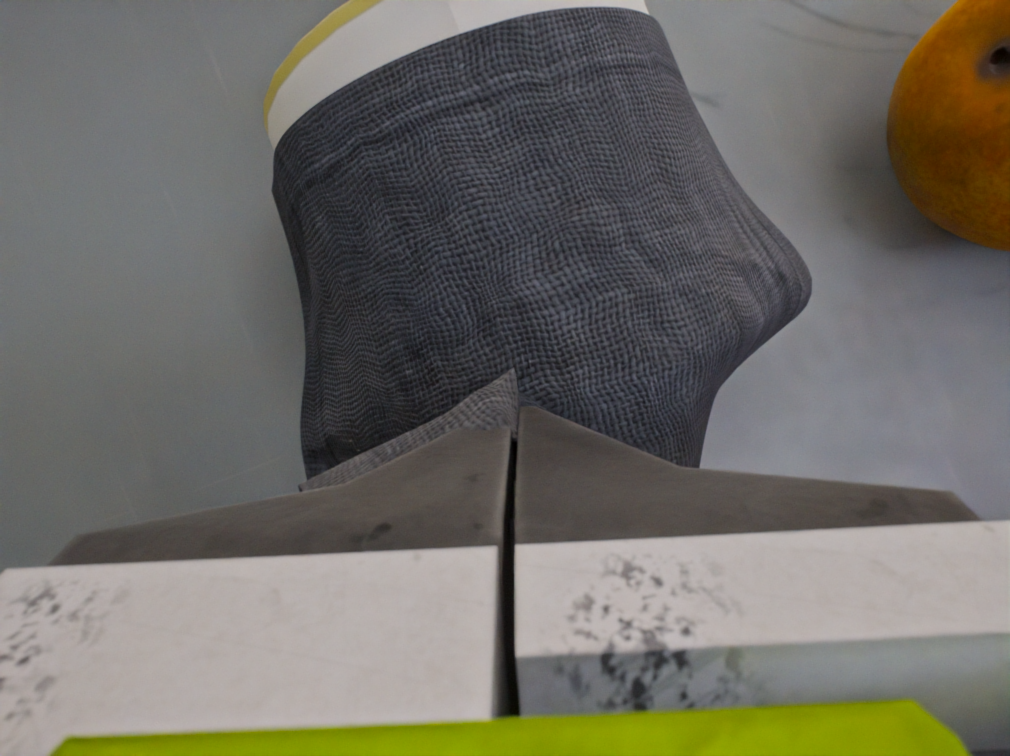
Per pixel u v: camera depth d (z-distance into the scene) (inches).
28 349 8.29
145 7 8.23
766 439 8.37
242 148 8.27
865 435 8.37
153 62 8.24
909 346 8.36
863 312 8.35
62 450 8.31
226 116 8.26
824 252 8.33
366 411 5.62
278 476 8.33
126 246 8.28
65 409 8.30
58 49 8.23
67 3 8.23
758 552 2.00
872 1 8.29
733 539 2.06
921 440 8.38
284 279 8.30
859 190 8.33
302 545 2.32
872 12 8.29
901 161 7.01
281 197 6.34
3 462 8.31
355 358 5.65
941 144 6.43
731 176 6.61
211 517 2.56
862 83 8.31
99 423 8.31
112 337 8.29
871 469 8.38
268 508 2.63
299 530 2.40
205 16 8.24
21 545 8.33
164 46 8.24
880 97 8.31
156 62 8.24
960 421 8.38
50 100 8.24
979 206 6.51
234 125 8.26
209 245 8.28
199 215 8.28
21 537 8.32
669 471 2.83
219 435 8.32
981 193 6.40
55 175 8.26
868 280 8.34
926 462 8.38
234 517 2.54
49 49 8.23
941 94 6.38
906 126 6.76
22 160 8.25
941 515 2.27
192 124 8.26
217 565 2.08
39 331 8.29
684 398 5.00
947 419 8.38
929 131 6.50
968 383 8.37
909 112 6.70
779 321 6.14
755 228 6.07
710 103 8.30
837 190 8.32
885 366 8.36
